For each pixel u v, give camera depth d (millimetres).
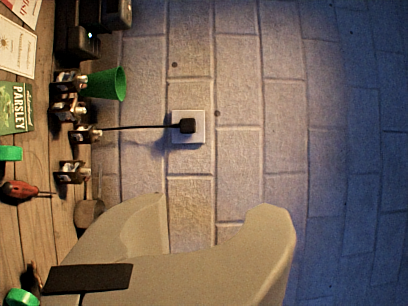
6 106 308
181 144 632
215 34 625
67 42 423
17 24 313
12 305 282
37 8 354
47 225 414
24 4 319
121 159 633
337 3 620
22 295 277
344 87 626
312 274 638
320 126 629
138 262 82
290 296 639
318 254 636
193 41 626
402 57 622
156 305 64
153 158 633
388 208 633
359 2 619
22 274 326
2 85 296
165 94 629
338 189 632
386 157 629
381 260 636
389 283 638
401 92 625
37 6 353
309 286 638
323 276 638
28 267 344
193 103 629
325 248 636
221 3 623
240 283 72
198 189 634
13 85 320
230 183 633
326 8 621
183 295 68
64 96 484
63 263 78
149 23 625
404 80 624
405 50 622
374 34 621
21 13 316
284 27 623
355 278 638
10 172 322
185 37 626
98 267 76
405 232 634
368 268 637
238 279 74
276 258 83
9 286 292
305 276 638
